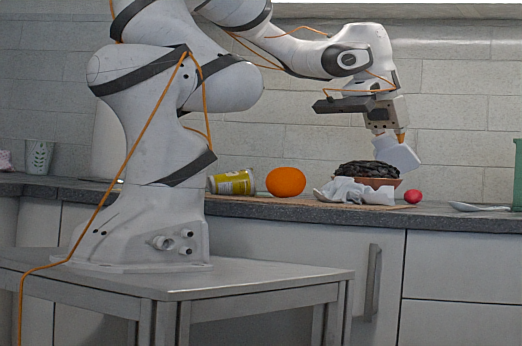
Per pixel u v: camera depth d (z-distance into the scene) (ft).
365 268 4.459
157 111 3.860
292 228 4.608
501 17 6.615
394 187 5.640
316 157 6.685
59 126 7.236
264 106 6.902
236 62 4.197
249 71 4.207
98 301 3.169
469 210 4.923
